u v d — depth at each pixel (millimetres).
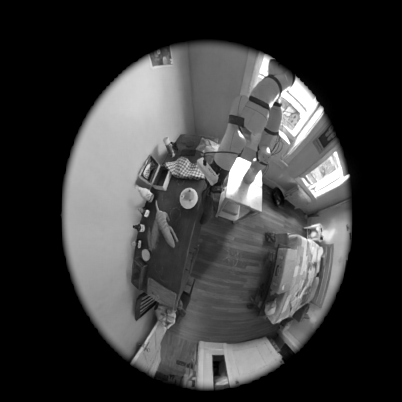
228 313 1009
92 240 114
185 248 460
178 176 533
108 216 222
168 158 594
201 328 918
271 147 683
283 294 620
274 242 1205
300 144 410
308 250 667
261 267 1190
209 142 600
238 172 656
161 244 460
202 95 483
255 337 732
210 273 1192
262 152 335
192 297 1093
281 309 510
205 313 1017
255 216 1380
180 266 437
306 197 886
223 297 1095
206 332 887
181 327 903
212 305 1060
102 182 154
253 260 1224
